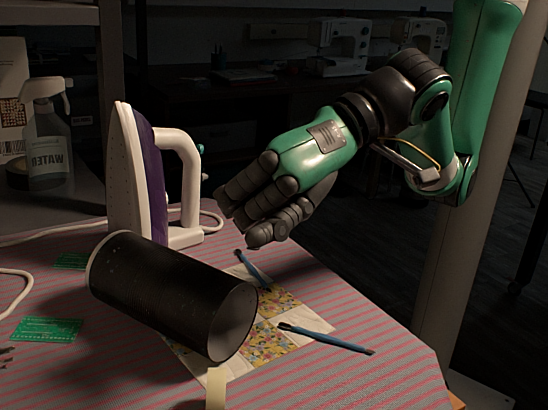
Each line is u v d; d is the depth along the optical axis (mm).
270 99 2795
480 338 2130
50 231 866
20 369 594
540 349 2097
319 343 674
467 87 865
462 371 1947
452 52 876
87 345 637
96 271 657
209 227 899
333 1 3061
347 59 2884
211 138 2638
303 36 3199
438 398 604
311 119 3552
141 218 749
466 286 1246
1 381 576
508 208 3337
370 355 661
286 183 519
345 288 792
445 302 1260
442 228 1207
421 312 1311
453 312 1272
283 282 793
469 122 880
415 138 669
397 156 608
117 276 641
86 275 666
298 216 542
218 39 2943
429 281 1270
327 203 3192
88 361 613
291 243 903
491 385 1892
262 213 532
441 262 1229
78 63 2211
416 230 2958
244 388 594
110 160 775
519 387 1894
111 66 886
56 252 819
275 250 877
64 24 823
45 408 548
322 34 2742
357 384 614
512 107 1055
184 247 854
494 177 1122
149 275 625
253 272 801
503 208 3331
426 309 1295
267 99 2820
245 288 654
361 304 758
